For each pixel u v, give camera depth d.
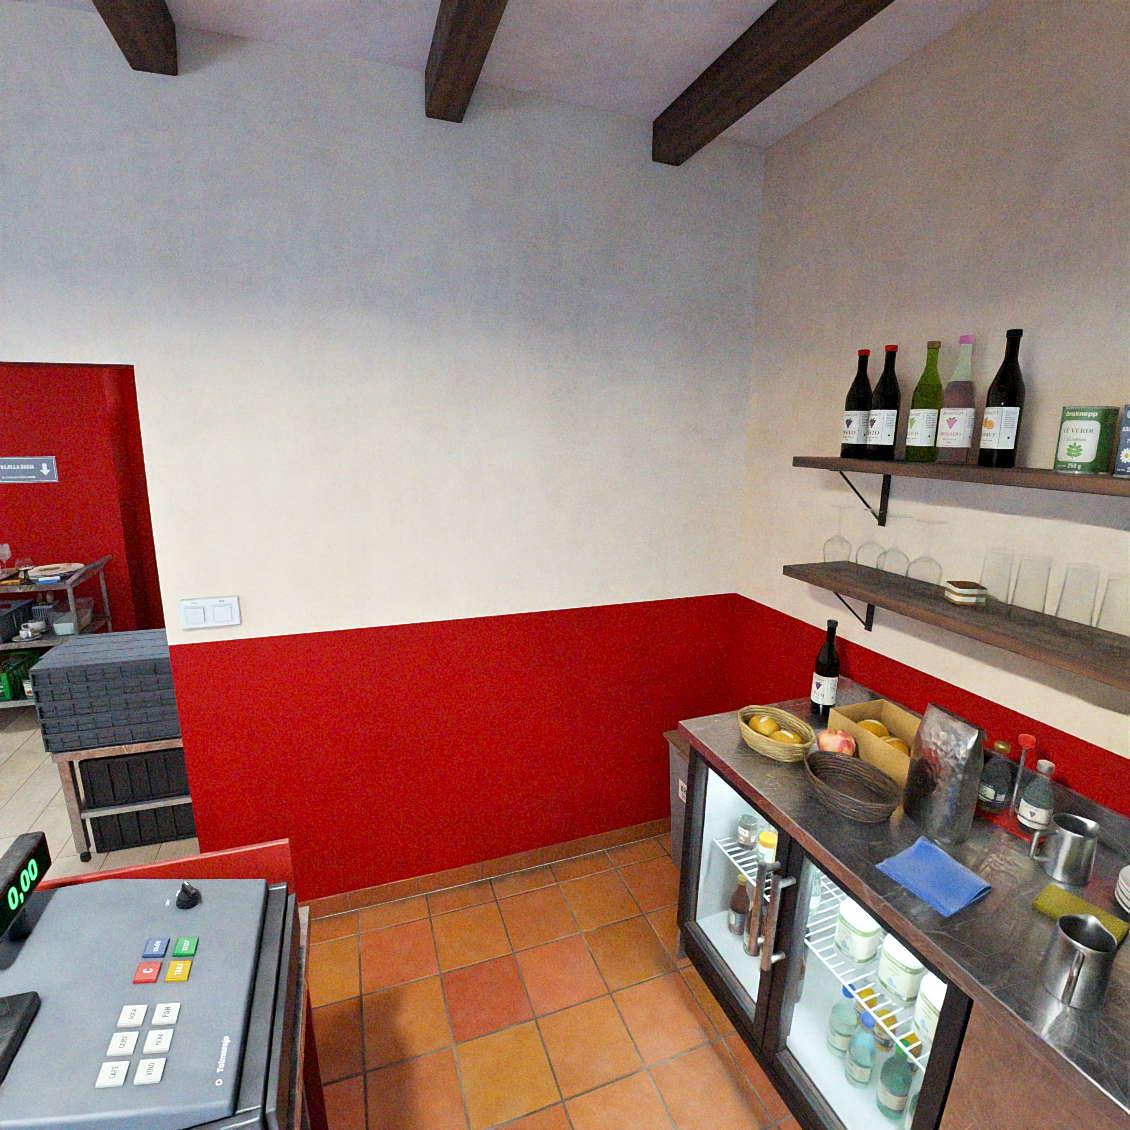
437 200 1.739
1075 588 1.245
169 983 0.705
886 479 1.685
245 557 1.749
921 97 1.497
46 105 1.370
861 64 1.568
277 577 1.793
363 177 1.657
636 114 1.877
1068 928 0.885
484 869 2.268
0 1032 0.578
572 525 2.110
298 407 1.720
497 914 2.106
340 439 1.779
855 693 1.825
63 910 0.770
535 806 2.293
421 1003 1.753
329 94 1.584
